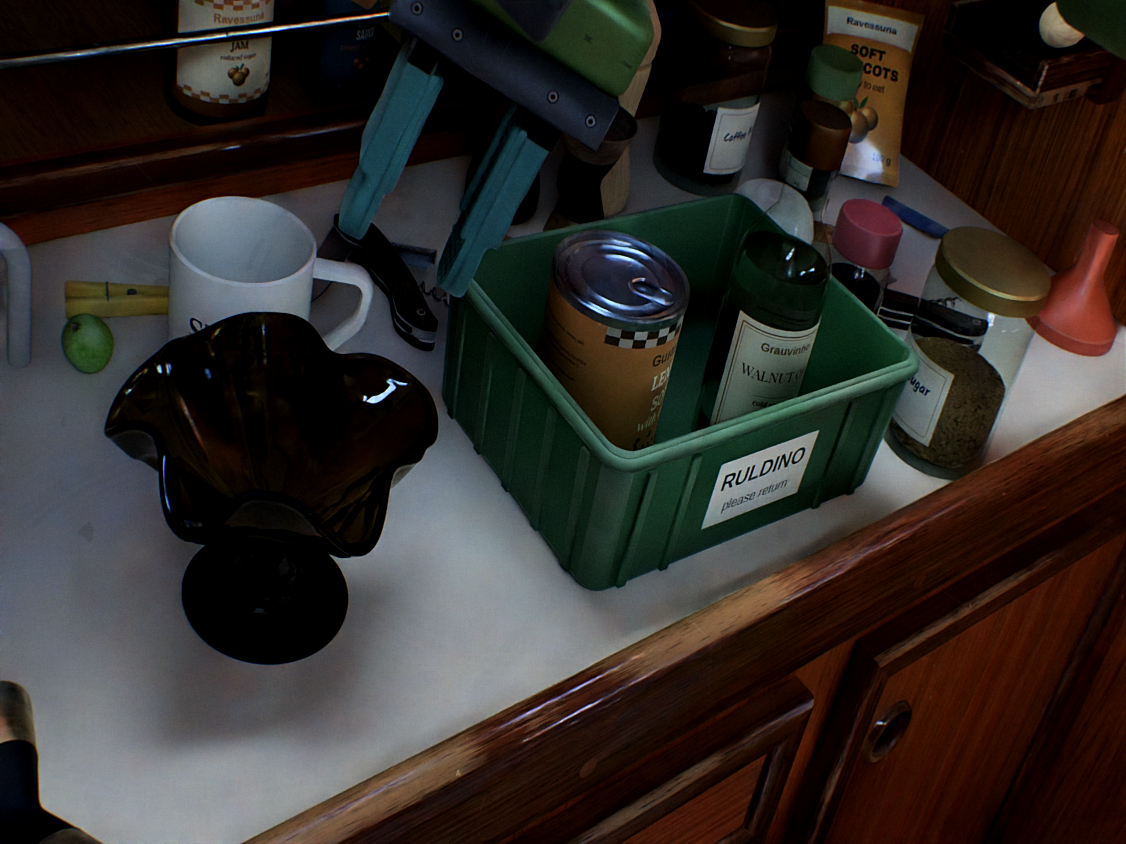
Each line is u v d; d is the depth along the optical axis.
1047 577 0.966
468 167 1.038
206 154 0.885
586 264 0.756
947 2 1.154
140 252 0.874
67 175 0.831
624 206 1.039
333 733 0.643
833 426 0.794
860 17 1.170
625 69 0.549
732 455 0.745
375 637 0.690
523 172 0.577
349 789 0.575
